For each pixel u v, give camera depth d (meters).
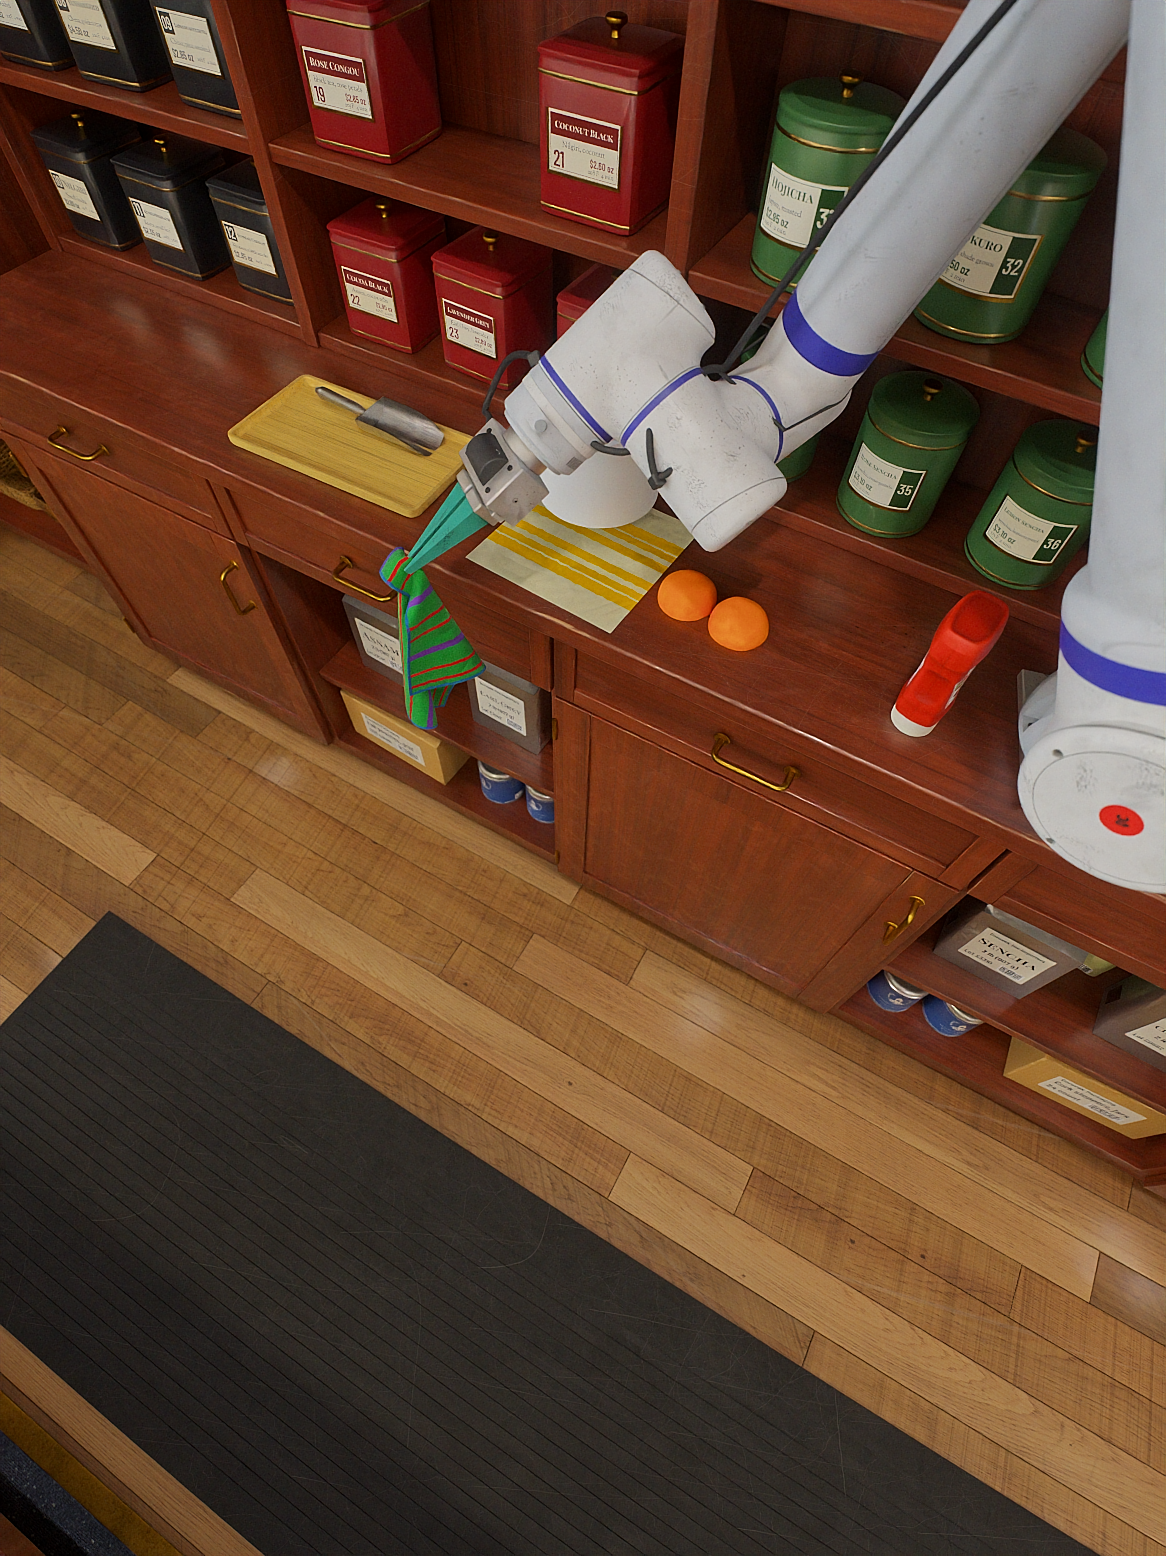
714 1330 1.299
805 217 0.752
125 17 0.990
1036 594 0.939
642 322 0.681
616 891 1.543
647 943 1.656
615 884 1.535
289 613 1.423
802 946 1.323
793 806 1.015
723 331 1.022
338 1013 1.560
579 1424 1.228
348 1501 1.169
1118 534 0.475
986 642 0.709
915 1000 1.408
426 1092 1.488
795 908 1.234
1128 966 0.911
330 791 1.824
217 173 1.186
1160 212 0.366
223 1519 1.154
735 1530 1.166
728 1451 1.217
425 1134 1.446
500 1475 1.192
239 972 1.595
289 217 1.055
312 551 1.161
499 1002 1.582
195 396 1.133
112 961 1.592
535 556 0.979
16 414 1.319
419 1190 1.395
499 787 1.624
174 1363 1.250
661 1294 1.326
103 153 1.198
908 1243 1.379
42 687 1.954
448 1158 1.424
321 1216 1.368
